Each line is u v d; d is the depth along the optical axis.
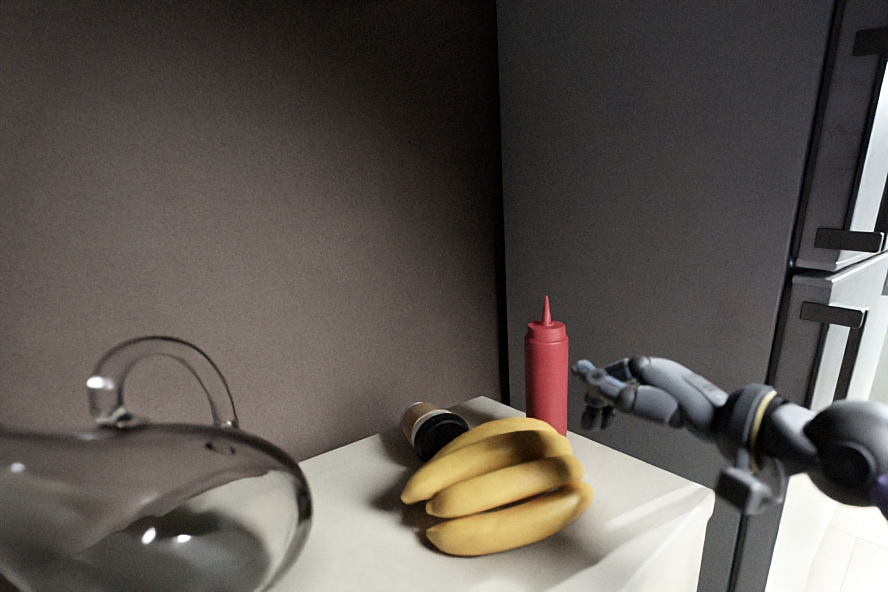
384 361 0.866
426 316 0.914
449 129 0.857
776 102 0.611
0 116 0.466
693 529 0.508
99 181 0.530
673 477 0.566
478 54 0.867
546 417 0.571
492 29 0.878
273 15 0.617
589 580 0.406
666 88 0.690
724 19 0.621
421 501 0.495
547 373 0.549
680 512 0.503
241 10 0.590
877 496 0.266
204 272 0.624
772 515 0.779
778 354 0.709
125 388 0.589
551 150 0.841
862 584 1.656
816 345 0.666
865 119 0.562
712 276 0.727
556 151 0.835
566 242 0.878
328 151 0.707
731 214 0.685
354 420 0.847
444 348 0.967
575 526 0.472
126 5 0.514
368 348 0.834
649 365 0.363
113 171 0.536
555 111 0.814
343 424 0.832
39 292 0.514
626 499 0.519
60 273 0.523
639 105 0.722
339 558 0.413
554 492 0.457
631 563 0.428
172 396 0.629
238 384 0.687
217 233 0.625
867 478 0.266
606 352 0.893
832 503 1.786
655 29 0.677
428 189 0.852
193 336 0.631
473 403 0.730
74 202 0.519
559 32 0.768
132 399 0.597
